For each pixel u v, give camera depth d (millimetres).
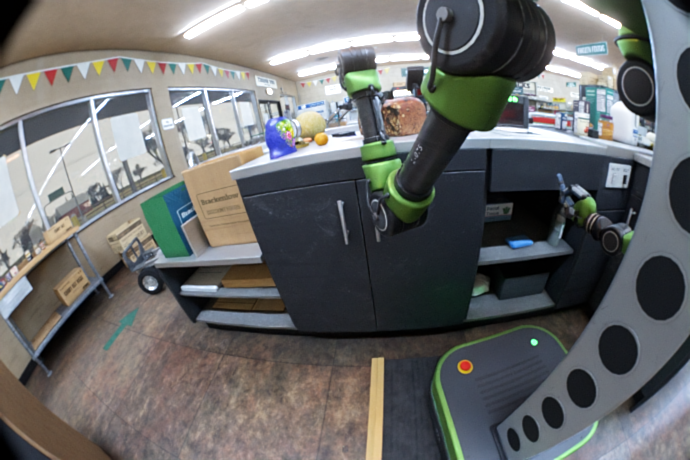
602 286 688
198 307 1170
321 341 1080
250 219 749
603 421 386
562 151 507
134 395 745
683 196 58
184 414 715
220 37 2887
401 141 569
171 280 996
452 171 600
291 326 1037
